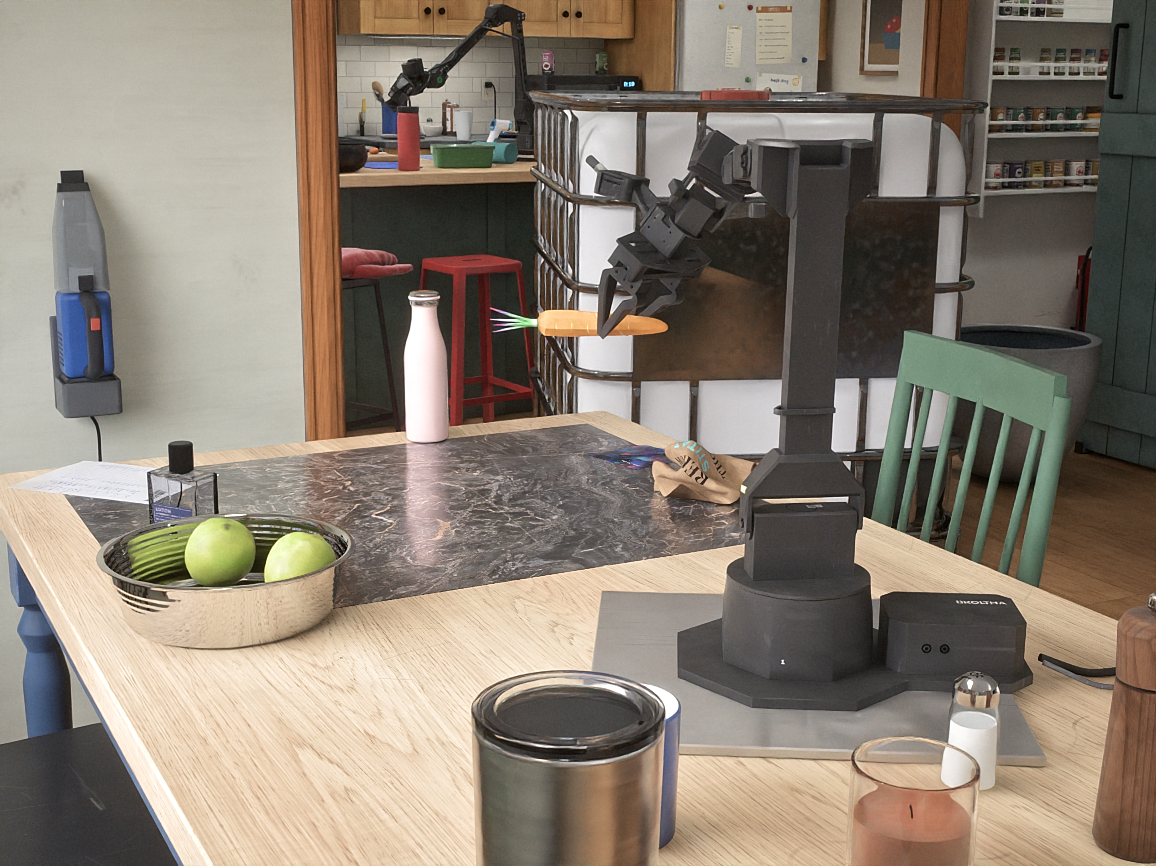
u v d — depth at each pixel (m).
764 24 7.751
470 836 1.061
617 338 3.759
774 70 7.836
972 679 1.117
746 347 3.756
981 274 6.232
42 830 1.674
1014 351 4.608
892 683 1.285
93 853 1.627
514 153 5.606
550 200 4.314
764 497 1.298
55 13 2.347
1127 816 1.029
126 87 2.417
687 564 1.644
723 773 1.159
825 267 1.254
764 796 1.123
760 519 1.300
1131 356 5.024
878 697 1.267
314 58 2.527
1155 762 1.017
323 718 1.251
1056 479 2.023
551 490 1.924
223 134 2.502
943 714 1.246
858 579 1.318
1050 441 2.015
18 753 1.860
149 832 1.672
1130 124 4.913
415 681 1.327
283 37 2.514
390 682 1.324
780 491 1.296
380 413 4.857
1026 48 6.098
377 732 1.225
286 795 1.119
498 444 2.154
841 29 8.013
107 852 1.629
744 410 3.830
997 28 6.011
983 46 5.916
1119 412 5.071
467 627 1.455
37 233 2.401
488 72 7.941
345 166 5.066
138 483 1.937
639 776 0.764
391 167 5.304
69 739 1.899
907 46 5.922
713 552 1.686
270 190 2.556
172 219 2.492
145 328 2.508
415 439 2.156
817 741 1.194
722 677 1.294
